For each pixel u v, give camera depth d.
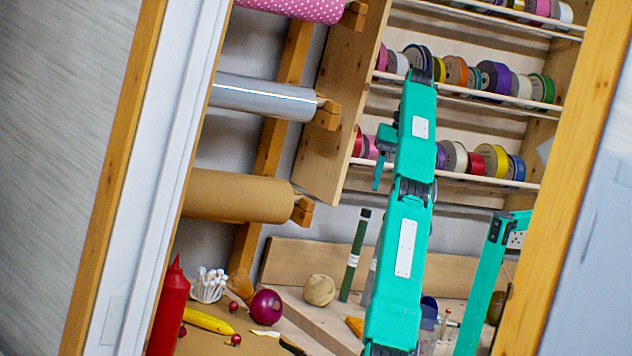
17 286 3.056
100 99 2.867
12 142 3.133
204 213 3.533
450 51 4.119
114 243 2.790
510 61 4.255
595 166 1.893
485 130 4.278
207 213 3.536
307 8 3.522
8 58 3.183
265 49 3.797
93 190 2.856
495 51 4.212
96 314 2.813
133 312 2.845
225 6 2.776
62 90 2.987
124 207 2.779
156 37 2.719
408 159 2.980
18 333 3.034
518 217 2.924
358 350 3.676
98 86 2.878
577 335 1.761
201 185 3.499
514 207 4.372
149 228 2.811
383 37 3.974
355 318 3.868
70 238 2.907
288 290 3.991
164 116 2.771
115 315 2.836
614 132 1.874
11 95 3.156
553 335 1.796
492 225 2.892
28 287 3.020
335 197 3.800
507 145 4.344
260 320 3.623
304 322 3.812
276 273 3.992
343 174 3.793
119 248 2.799
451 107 4.180
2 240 3.126
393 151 3.216
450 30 4.097
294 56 3.772
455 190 4.281
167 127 2.781
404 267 2.845
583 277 1.763
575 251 1.781
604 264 1.738
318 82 3.893
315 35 3.871
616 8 1.870
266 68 3.815
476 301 2.913
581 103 1.901
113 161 2.779
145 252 2.821
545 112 4.202
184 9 2.729
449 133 4.204
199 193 3.493
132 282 2.838
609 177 1.751
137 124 2.753
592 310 1.745
